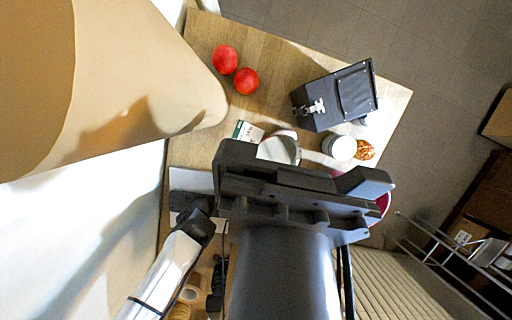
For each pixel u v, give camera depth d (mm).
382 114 338
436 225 1669
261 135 396
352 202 64
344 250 97
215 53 296
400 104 385
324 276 66
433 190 1513
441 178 1472
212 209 413
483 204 1358
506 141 1206
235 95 364
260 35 327
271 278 63
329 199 63
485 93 1217
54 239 176
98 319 290
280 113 382
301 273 63
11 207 128
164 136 143
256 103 372
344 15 1020
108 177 244
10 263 134
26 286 151
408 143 1339
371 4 1001
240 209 66
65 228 189
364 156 396
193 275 529
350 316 73
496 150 1398
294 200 65
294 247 70
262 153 174
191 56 135
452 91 1205
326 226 71
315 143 410
